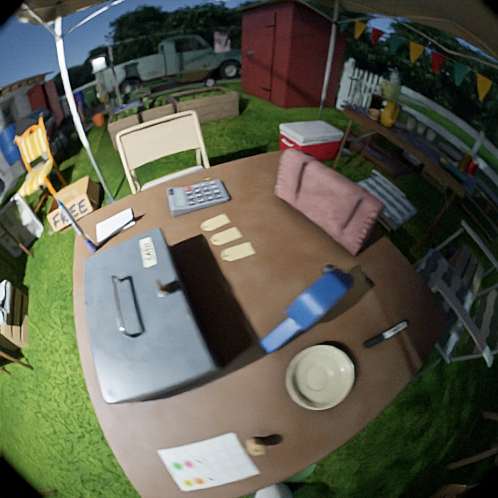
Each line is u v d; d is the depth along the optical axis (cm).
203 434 24.0
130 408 24.9
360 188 38.9
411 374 29.2
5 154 168.3
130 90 431.5
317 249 49.1
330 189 42.4
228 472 19.1
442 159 87.5
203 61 470.3
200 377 26.4
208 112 263.6
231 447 22.7
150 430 22.8
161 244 37.6
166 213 55.0
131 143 88.5
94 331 25.7
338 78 316.0
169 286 32.3
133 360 24.1
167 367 24.3
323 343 35.3
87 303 28.6
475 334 36.1
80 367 75.5
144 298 30.6
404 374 29.5
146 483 14.3
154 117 228.0
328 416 26.3
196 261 45.9
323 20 199.6
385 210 152.6
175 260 45.8
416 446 48.0
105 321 27.2
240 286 42.6
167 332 27.6
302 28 208.0
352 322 37.8
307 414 26.9
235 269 45.1
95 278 31.9
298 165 43.9
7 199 178.7
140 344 25.8
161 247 37.1
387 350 33.4
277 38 239.5
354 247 45.0
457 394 61.7
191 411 26.6
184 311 29.9
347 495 36.7
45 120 158.9
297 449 22.4
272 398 29.0
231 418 26.4
